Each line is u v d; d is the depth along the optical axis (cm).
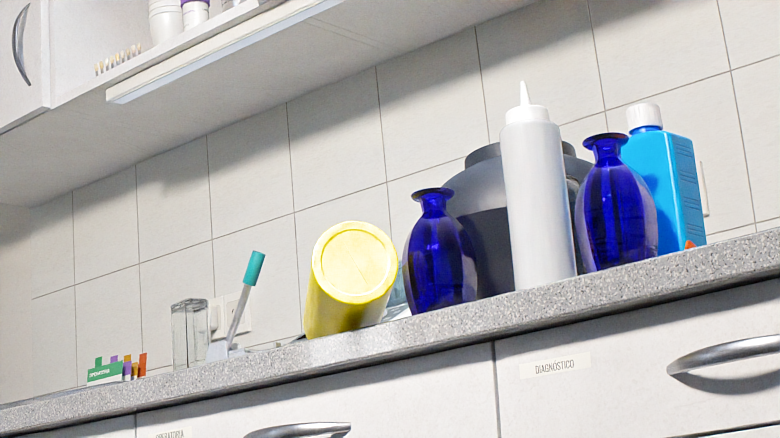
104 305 255.5
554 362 108.6
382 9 184.1
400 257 197.7
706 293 97.9
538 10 180.1
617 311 104.0
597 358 105.1
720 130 155.1
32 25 225.8
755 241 91.0
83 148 242.1
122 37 232.9
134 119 227.7
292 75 209.0
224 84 212.5
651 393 100.5
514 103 182.6
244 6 185.6
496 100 185.3
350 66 205.3
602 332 105.0
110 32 231.4
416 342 117.5
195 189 237.4
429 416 119.1
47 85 222.2
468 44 190.2
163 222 243.7
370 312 124.0
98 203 260.3
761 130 150.2
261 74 208.4
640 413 101.2
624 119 167.3
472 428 115.0
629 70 167.1
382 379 124.1
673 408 98.7
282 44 196.7
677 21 161.2
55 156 246.1
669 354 99.5
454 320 114.2
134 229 250.4
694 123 158.4
